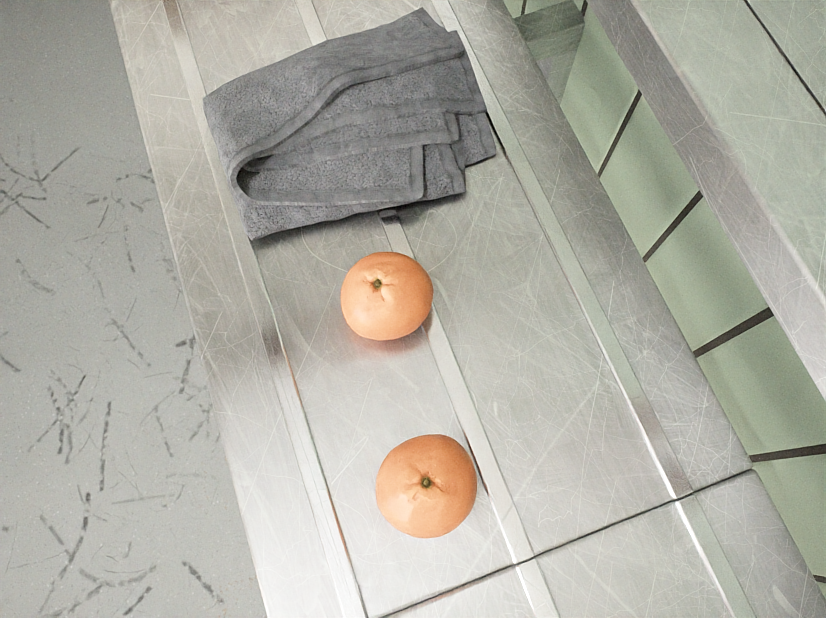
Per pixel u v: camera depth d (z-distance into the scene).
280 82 0.418
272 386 0.387
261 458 0.373
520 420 0.375
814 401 0.394
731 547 0.348
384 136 0.413
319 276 0.410
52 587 1.095
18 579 1.102
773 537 0.349
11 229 1.333
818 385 0.305
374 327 0.359
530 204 0.420
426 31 0.454
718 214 0.335
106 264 1.298
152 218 1.329
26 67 1.474
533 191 0.422
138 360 1.227
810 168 0.304
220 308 0.406
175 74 0.469
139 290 1.276
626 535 0.352
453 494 0.319
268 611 0.346
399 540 0.355
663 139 0.455
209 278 0.413
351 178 0.408
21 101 1.443
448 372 0.383
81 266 1.298
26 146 1.401
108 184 1.361
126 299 1.270
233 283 0.411
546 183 0.427
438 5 0.477
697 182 0.344
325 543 0.353
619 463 0.365
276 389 0.384
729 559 0.346
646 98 0.364
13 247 1.319
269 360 0.390
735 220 0.323
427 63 0.432
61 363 1.230
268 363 0.390
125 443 1.174
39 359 1.235
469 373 0.385
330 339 0.396
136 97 0.463
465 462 0.332
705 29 0.334
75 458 1.168
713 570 0.341
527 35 0.503
